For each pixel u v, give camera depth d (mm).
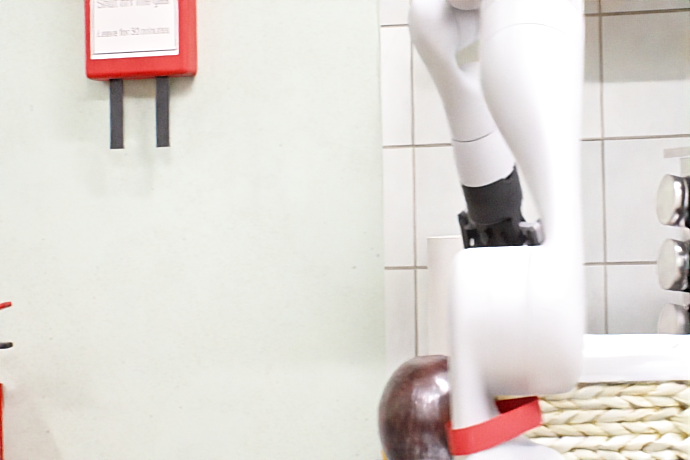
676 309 1428
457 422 875
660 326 1458
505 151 1437
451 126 1426
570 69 972
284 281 1846
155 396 1880
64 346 1908
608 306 1753
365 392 1821
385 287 1811
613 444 1193
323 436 1831
